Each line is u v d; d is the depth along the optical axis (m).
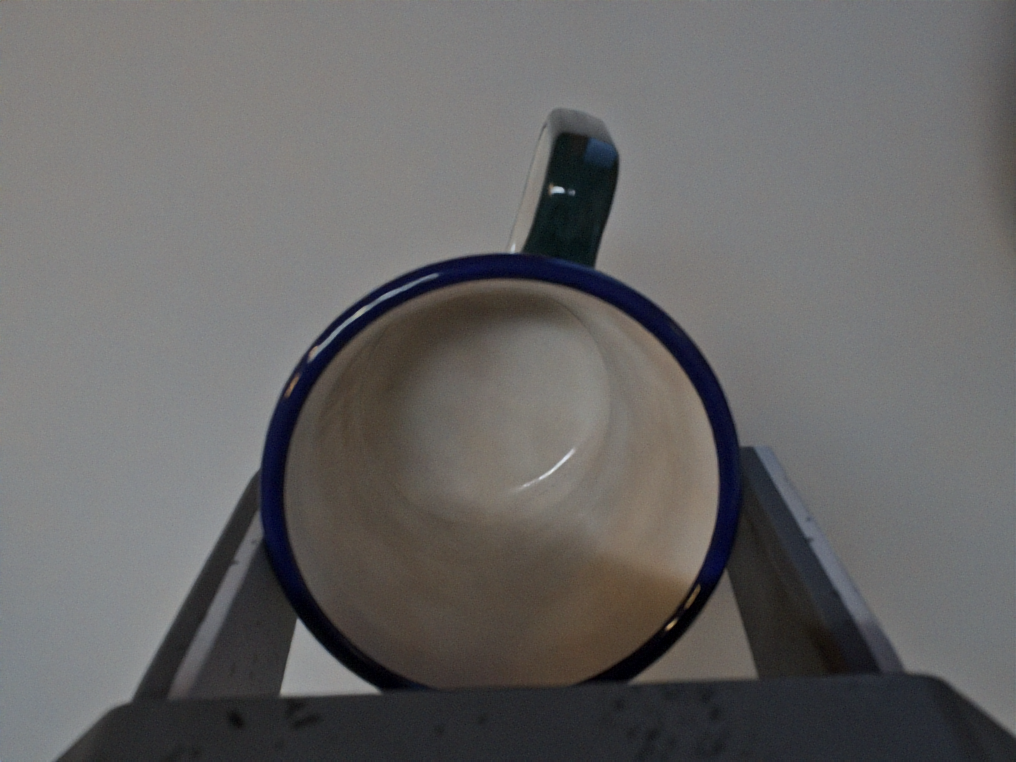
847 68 0.336
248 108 0.327
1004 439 0.310
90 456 0.301
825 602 0.102
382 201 0.321
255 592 0.117
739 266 0.319
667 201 0.324
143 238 0.316
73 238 0.316
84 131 0.323
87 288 0.312
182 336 0.310
